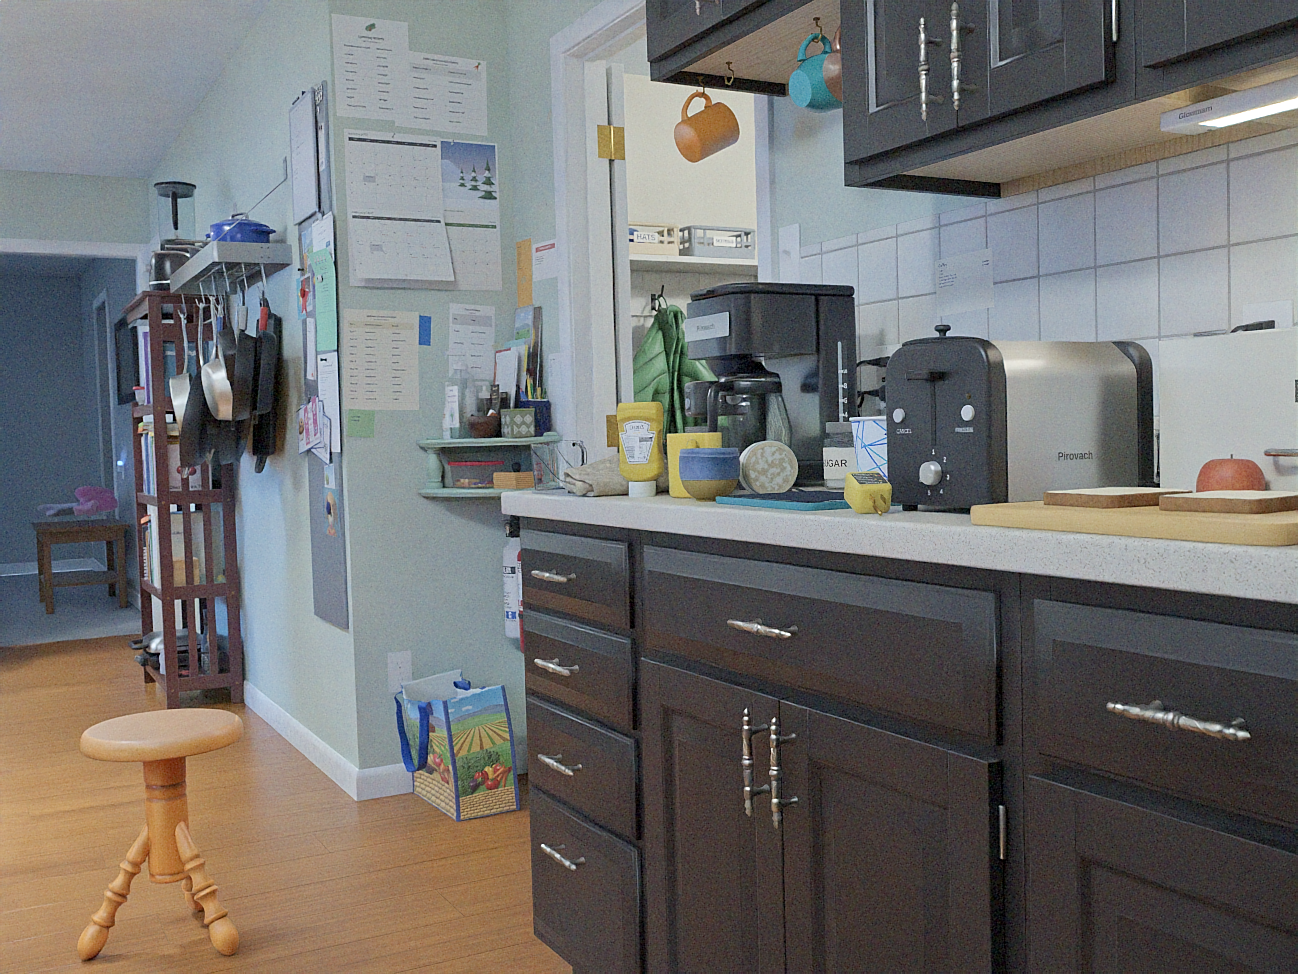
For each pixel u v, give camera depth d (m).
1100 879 1.111
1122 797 1.092
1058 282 1.914
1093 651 1.097
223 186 4.898
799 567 1.497
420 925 2.634
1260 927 0.975
